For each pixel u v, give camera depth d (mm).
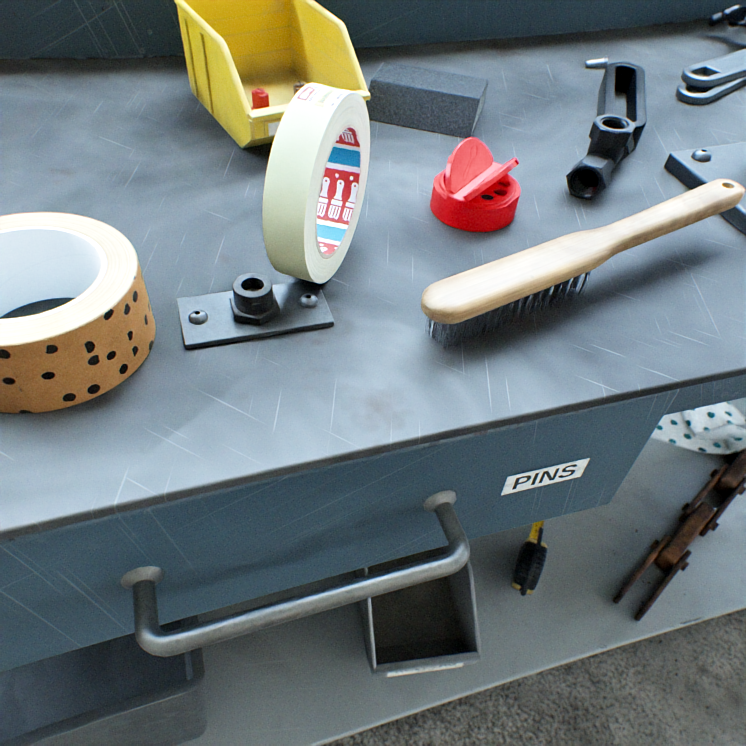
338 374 374
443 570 377
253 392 361
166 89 607
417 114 586
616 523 1076
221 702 856
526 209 507
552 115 621
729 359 403
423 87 587
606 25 775
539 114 621
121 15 618
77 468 320
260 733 834
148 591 357
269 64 625
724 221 510
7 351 309
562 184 536
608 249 415
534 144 580
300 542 397
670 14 792
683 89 656
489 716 1098
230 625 347
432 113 585
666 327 420
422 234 476
